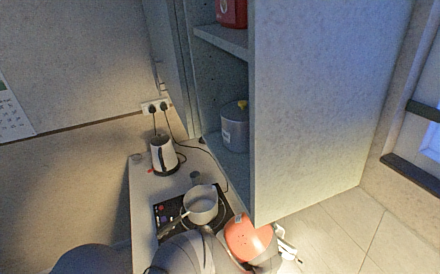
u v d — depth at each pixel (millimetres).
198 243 483
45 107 1272
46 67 1192
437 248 392
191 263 444
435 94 366
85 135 1421
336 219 608
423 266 413
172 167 1396
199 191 1118
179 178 1363
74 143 1418
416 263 424
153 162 1388
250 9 260
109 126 1451
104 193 1655
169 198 1237
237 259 575
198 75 621
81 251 403
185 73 628
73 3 1117
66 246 1739
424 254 405
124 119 1467
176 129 1639
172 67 700
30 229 1567
